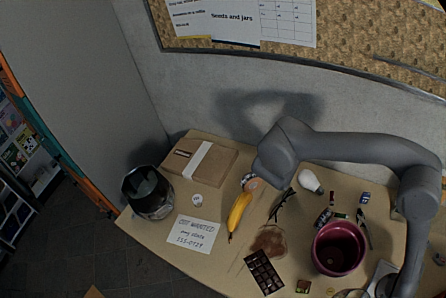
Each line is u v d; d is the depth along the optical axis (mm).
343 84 523
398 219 566
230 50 613
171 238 706
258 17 496
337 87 540
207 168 836
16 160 1787
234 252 642
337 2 367
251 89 712
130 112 970
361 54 422
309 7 411
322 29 435
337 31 418
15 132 1766
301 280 522
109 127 895
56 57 600
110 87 841
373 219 597
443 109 367
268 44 544
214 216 736
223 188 801
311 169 777
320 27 435
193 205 778
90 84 758
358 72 453
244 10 499
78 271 1538
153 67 874
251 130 853
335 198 682
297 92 627
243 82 708
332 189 706
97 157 879
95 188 906
